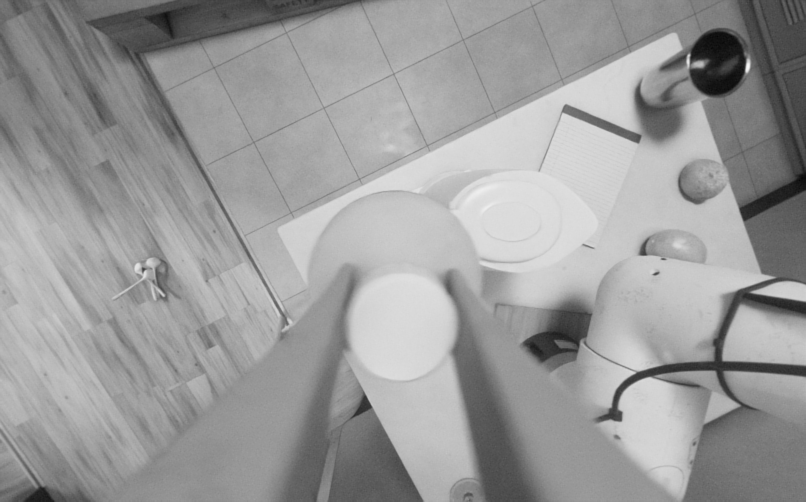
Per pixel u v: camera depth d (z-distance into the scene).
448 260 0.114
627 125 0.578
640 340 0.359
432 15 1.239
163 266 1.269
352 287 0.104
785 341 0.248
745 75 0.466
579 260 0.598
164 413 1.328
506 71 1.277
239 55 1.211
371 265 0.104
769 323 0.260
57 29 1.164
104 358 1.291
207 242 1.271
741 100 1.349
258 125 1.239
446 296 0.084
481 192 0.339
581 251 0.597
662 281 0.349
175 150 1.230
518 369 0.061
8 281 1.239
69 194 1.222
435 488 0.626
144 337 1.292
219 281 1.289
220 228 1.269
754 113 1.358
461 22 1.248
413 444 0.614
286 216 1.280
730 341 0.277
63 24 1.164
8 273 1.236
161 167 1.233
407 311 0.082
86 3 0.975
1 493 1.319
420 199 0.130
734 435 0.615
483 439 0.061
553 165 0.571
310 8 1.187
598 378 0.389
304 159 1.263
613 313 0.388
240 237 1.274
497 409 0.055
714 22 1.309
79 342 1.278
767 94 1.353
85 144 1.208
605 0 1.274
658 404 0.349
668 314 0.327
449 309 0.083
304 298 1.317
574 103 0.569
